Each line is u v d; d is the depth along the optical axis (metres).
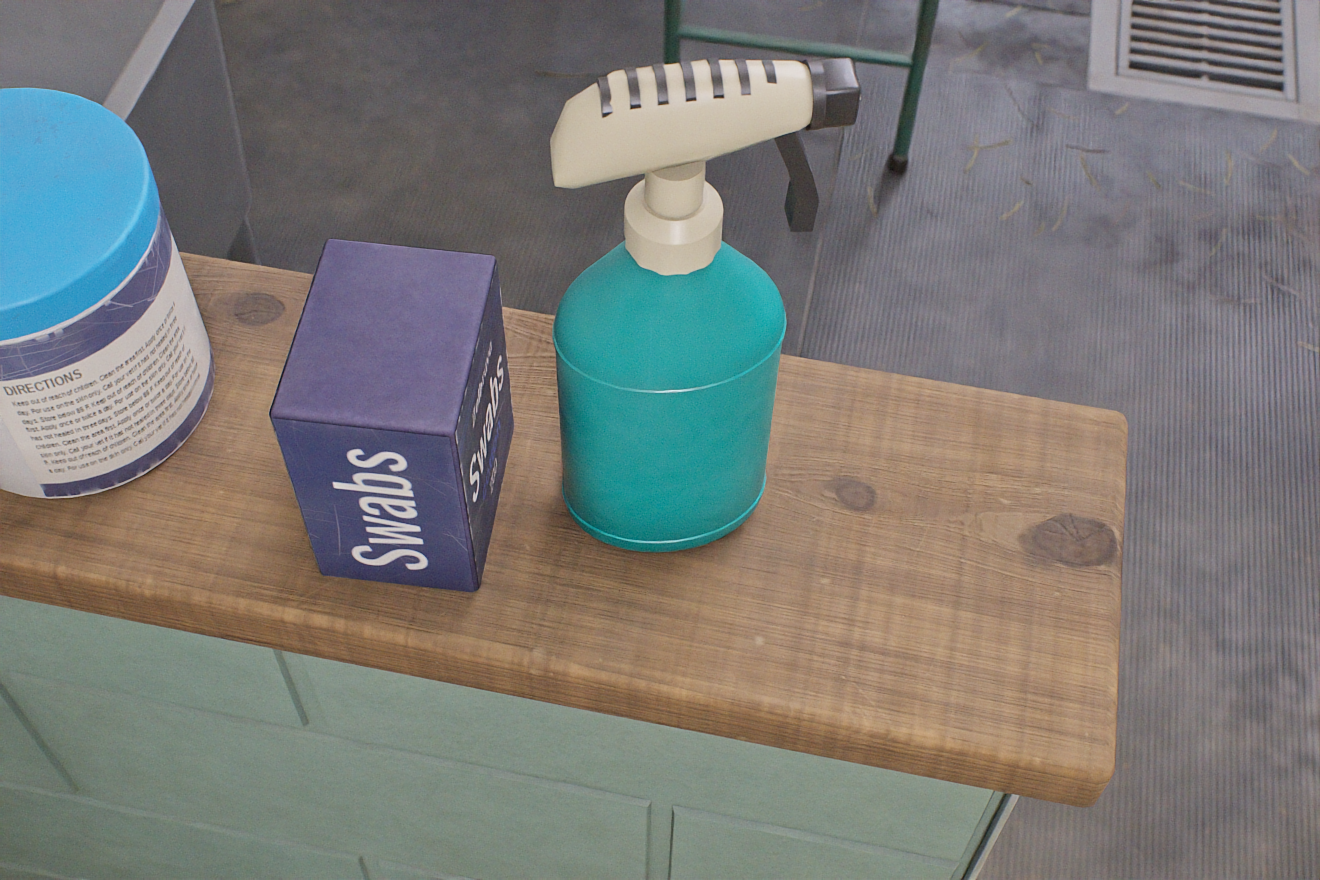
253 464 0.715
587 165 0.516
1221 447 2.239
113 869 1.205
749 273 0.588
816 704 0.650
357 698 0.841
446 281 0.622
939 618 0.674
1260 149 2.589
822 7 2.779
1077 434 0.732
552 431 0.728
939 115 2.625
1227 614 2.082
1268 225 2.491
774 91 0.507
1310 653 2.050
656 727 0.794
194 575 0.681
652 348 0.576
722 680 0.656
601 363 0.585
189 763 0.978
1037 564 0.690
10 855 1.233
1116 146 2.588
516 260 2.424
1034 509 0.707
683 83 0.502
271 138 2.570
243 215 1.708
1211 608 2.087
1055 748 0.640
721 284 0.573
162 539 0.691
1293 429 2.260
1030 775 0.647
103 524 0.695
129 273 0.629
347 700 0.846
